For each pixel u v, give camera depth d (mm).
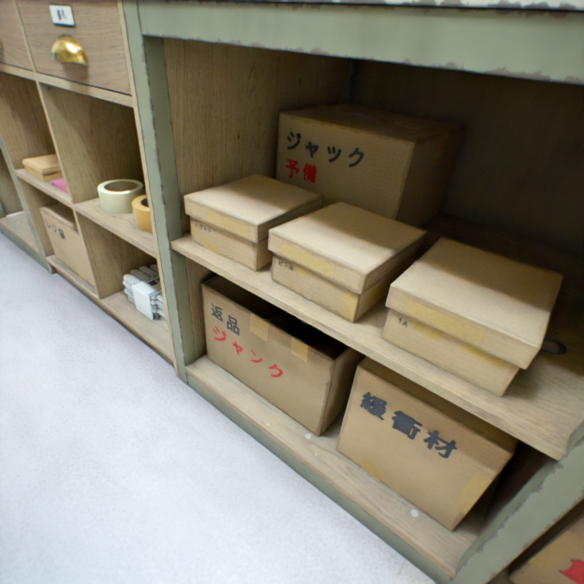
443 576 600
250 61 676
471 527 633
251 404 815
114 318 1111
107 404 871
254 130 757
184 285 773
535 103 724
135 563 617
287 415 797
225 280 842
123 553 628
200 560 627
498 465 503
